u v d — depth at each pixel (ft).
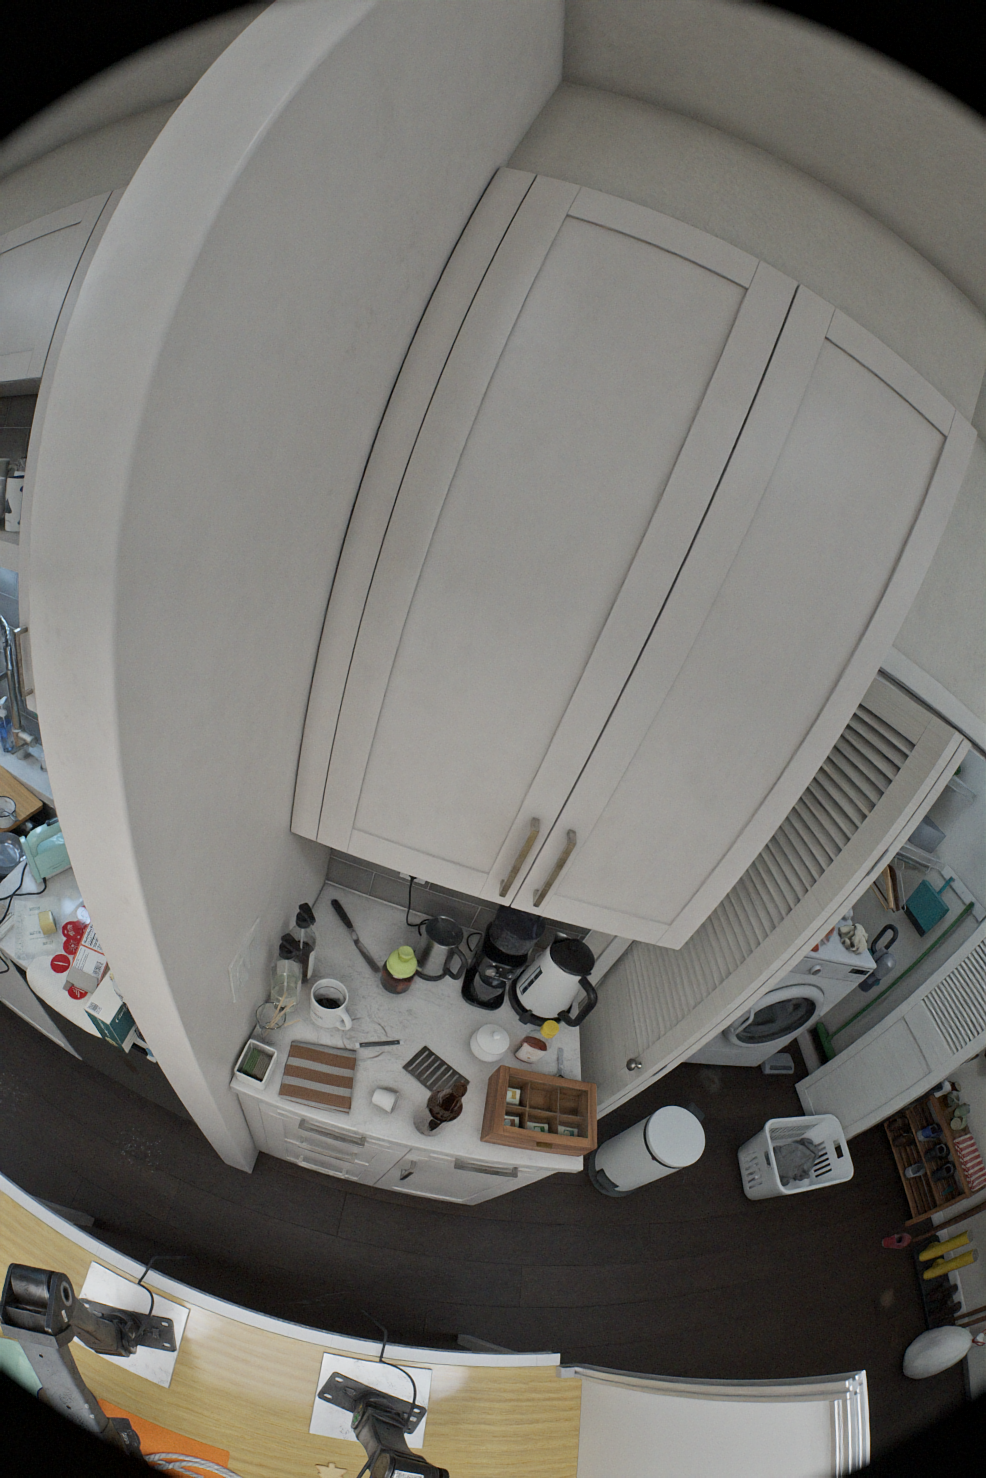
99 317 0.417
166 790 1.130
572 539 1.769
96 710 0.814
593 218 1.067
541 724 2.157
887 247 0.887
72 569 0.663
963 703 2.961
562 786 2.280
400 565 1.835
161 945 1.266
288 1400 0.738
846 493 1.538
